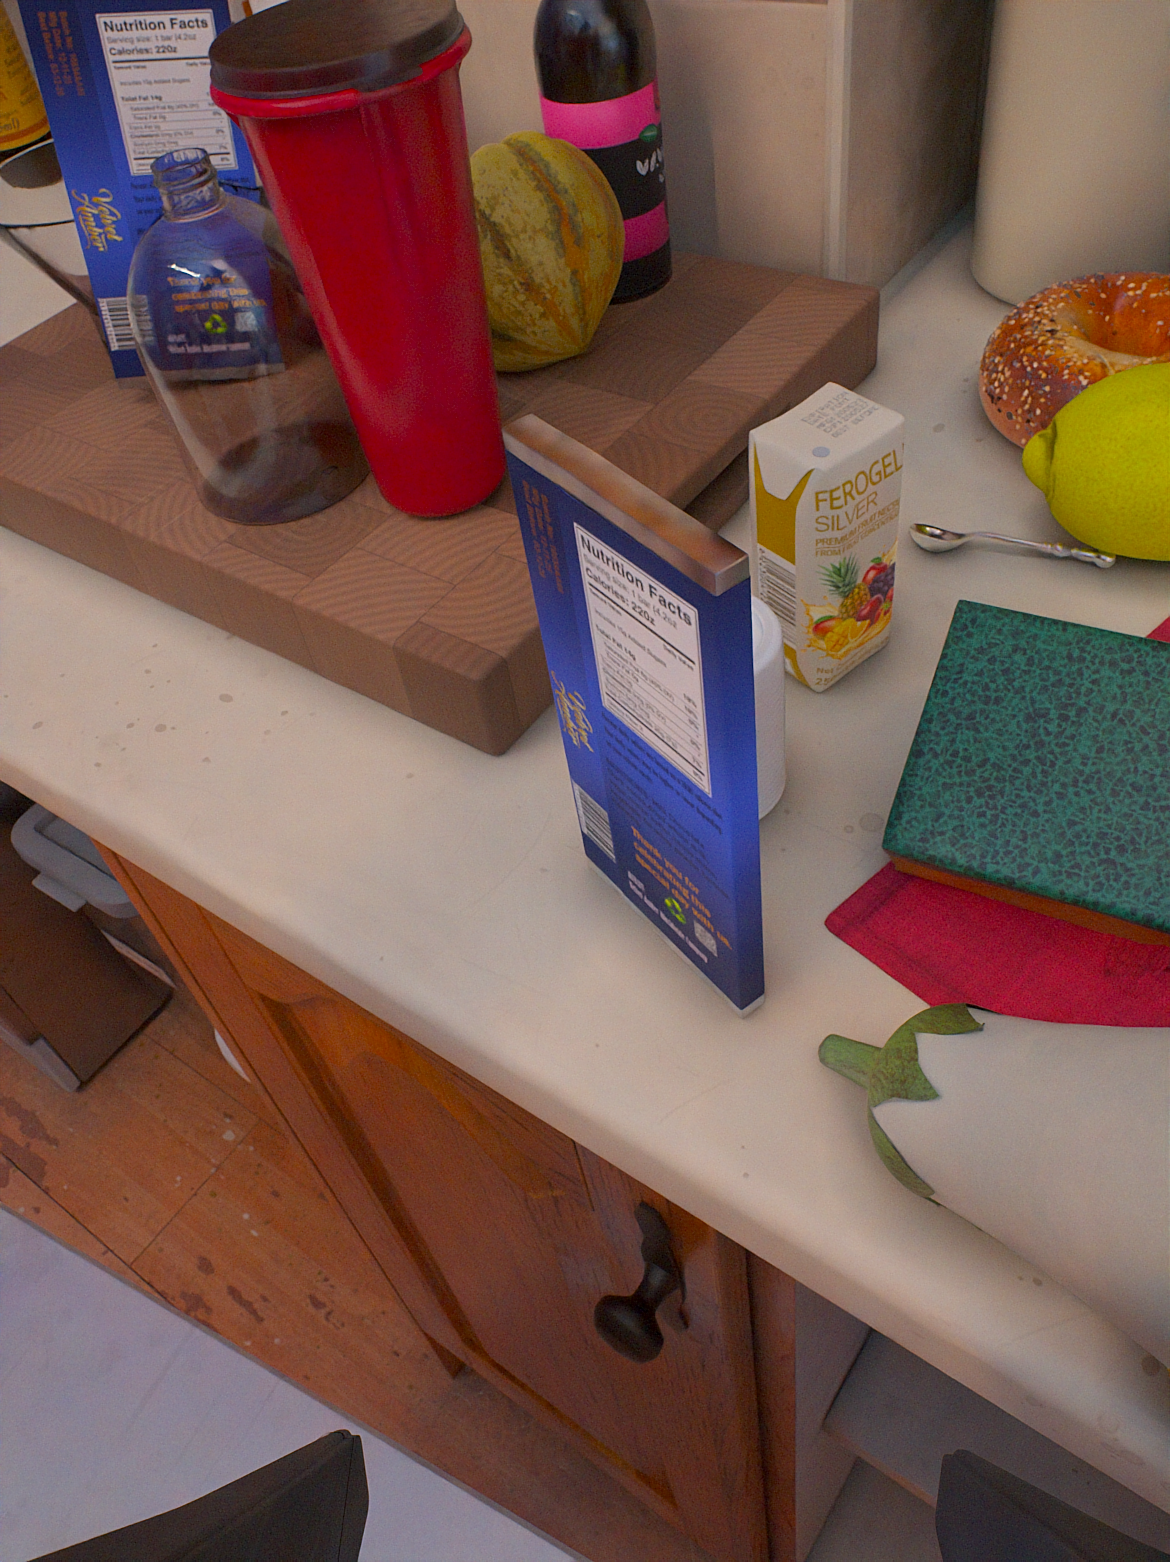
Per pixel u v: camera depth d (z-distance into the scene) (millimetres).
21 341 667
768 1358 559
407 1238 836
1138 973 353
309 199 392
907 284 654
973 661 355
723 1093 353
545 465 284
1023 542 486
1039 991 360
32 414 607
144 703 508
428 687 451
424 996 392
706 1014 371
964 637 358
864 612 435
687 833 326
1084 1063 261
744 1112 348
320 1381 1196
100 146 512
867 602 433
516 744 461
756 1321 533
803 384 543
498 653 435
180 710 501
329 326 432
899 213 628
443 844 432
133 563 543
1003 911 380
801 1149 338
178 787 471
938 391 581
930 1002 362
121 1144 1404
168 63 496
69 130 506
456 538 485
